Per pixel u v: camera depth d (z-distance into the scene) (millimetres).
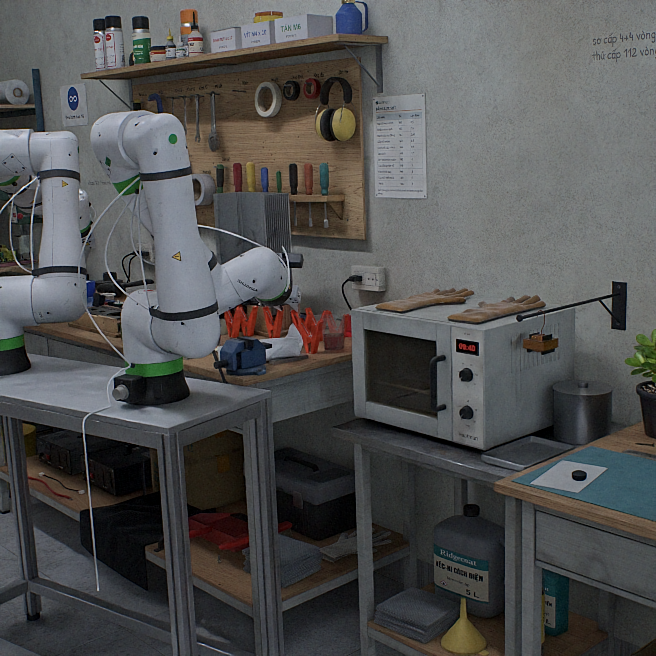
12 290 2533
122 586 3218
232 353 2448
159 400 2210
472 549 2568
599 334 2456
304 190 3171
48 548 3547
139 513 3235
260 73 3244
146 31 3525
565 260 2497
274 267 2300
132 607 3069
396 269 2957
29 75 4557
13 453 2891
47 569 3369
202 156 3567
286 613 2992
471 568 2580
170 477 2053
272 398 2594
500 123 2581
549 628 2481
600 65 2334
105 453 3642
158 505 3328
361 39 2760
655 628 2469
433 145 2768
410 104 2804
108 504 3409
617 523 1727
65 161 2599
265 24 2980
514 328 2248
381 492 3169
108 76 3732
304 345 2695
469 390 2236
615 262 2389
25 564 2960
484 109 2613
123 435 2120
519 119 2534
